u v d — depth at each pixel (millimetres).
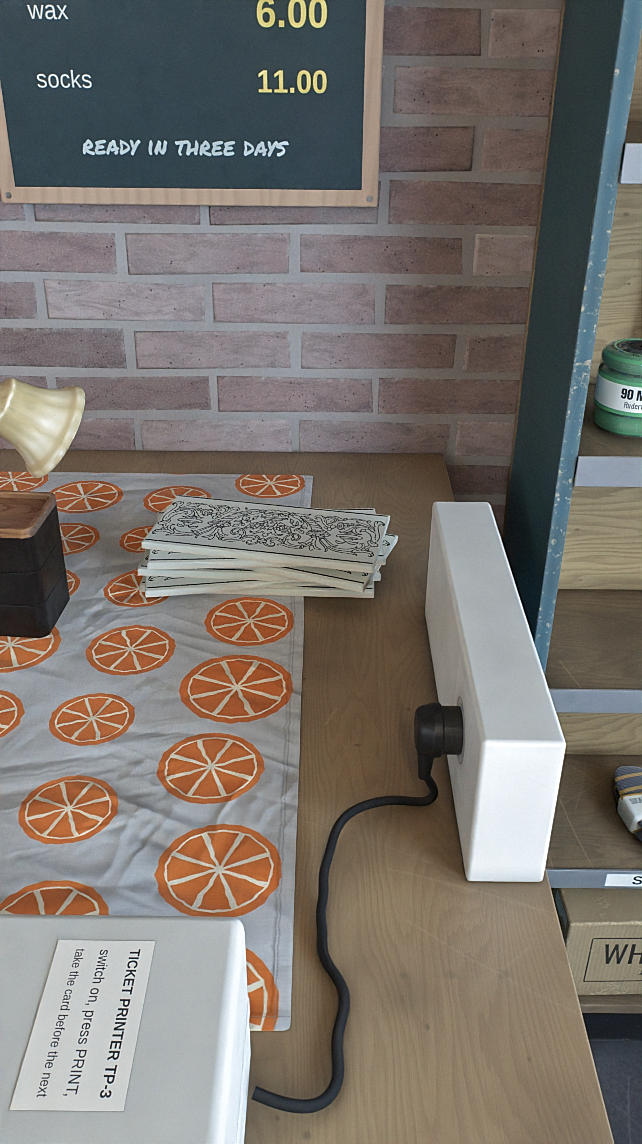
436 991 627
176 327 1298
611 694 1247
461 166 1193
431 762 746
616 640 1350
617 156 934
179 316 1289
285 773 802
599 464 1089
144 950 502
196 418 1362
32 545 916
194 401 1349
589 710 1260
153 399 1348
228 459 1353
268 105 1143
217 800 774
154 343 1306
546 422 1157
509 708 670
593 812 1512
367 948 655
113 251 1248
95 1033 462
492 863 694
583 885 1420
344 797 779
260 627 989
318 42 1110
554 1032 603
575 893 1540
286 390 1338
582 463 1088
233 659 940
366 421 1362
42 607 950
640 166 934
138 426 1369
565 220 1075
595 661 1307
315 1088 570
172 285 1269
